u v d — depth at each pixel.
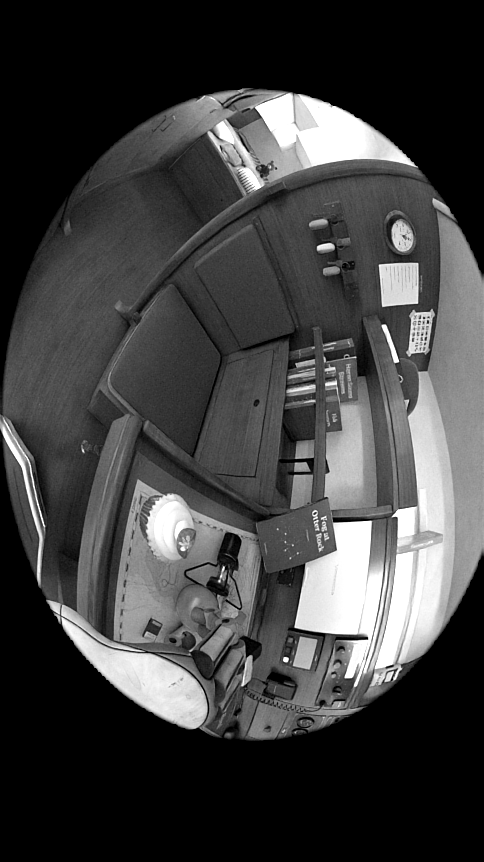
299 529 0.375
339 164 0.231
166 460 0.226
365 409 0.734
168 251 1.085
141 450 0.193
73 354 0.540
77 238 0.404
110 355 0.750
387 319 0.553
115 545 0.139
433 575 0.282
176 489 0.235
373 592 0.286
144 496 0.188
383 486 0.440
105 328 0.709
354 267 0.433
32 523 0.169
